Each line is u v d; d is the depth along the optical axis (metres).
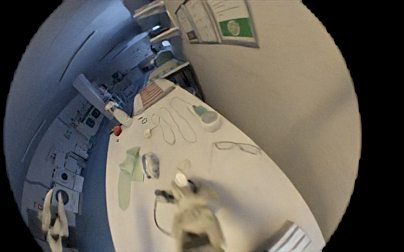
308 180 0.160
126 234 0.251
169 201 0.163
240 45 0.251
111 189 0.416
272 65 0.184
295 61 0.101
